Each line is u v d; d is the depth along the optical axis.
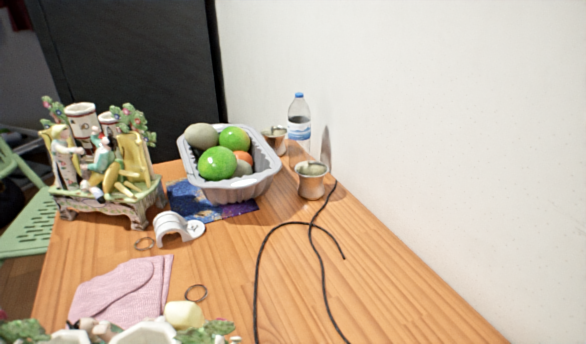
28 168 1.276
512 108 0.362
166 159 1.613
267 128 0.854
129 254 0.560
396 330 0.439
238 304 0.475
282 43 0.876
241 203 0.673
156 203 0.661
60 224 0.628
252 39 1.086
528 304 0.395
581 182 0.318
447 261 0.501
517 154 0.368
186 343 0.215
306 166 0.702
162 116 1.514
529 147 0.355
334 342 0.425
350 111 0.651
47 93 2.396
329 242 0.580
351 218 0.635
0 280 1.491
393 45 0.506
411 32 0.468
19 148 1.995
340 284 0.503
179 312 0.249
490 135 0.393
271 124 1.094
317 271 0.525
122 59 1.350
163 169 0.798
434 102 0.458
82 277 0.519
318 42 0.706
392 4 0.489
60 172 0.583
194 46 1.435
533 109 0.343
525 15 0.331
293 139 0.730
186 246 0.575
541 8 0.317
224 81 1.579
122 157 0.593
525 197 0.370
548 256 0.362
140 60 1.377
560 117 0.322
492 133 0.390
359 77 0.601
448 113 0.440
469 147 0.422
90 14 1.243
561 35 0.307
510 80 0.358
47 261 0.548
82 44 1.274
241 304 0.475
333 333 0.436
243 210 0.653
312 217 0.627
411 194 0.541
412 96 0.493
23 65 2.269
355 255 0.554
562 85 0.315
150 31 1.345
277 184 0.738
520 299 0.404
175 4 1.337
